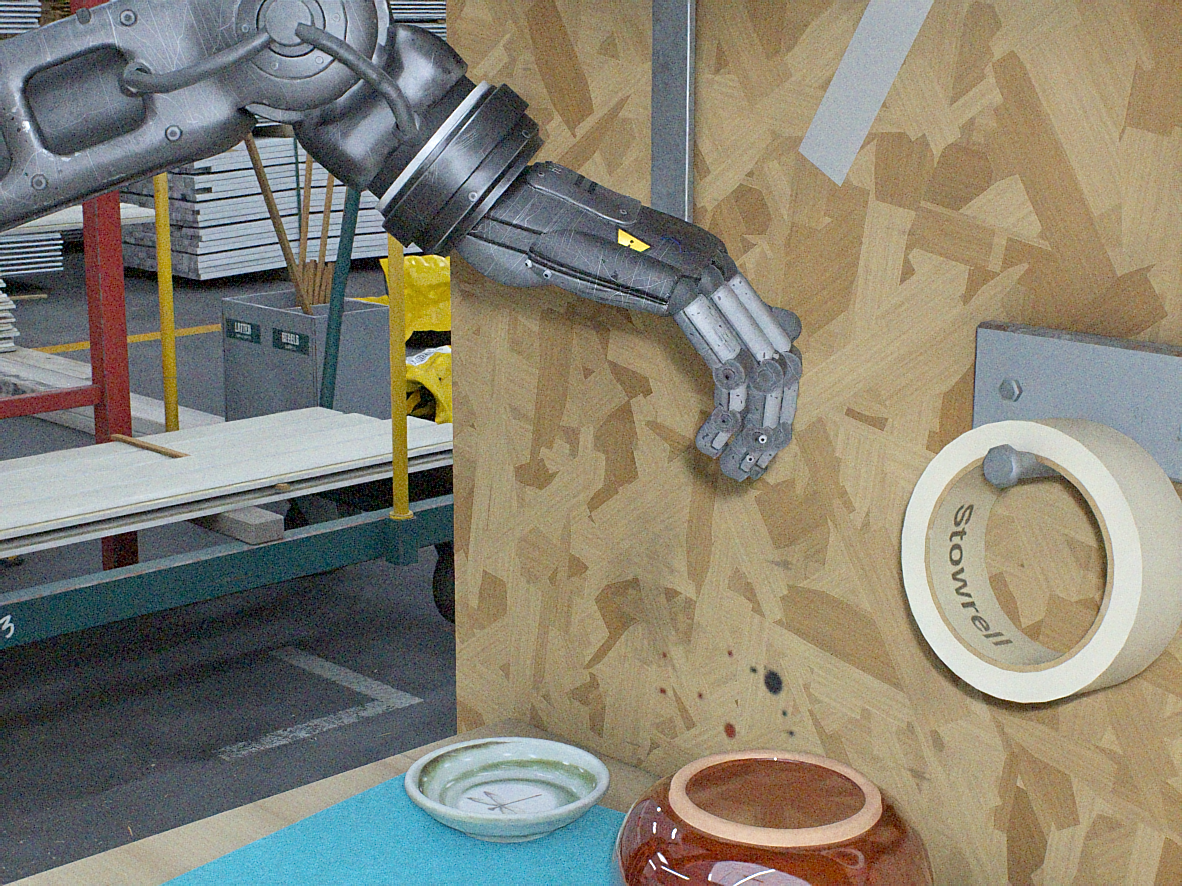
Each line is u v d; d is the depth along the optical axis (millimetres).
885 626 862
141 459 3864
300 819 927
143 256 8858
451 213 653
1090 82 747
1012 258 785
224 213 8586
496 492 1045
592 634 1006
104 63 647
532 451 1018
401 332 3610
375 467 3815
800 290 868
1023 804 822
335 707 3592
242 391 4810
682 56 890
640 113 923
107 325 4171
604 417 974
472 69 1006
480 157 646
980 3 777
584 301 972
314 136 645
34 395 4097
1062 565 790
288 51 634
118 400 4220
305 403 4621
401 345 3615
